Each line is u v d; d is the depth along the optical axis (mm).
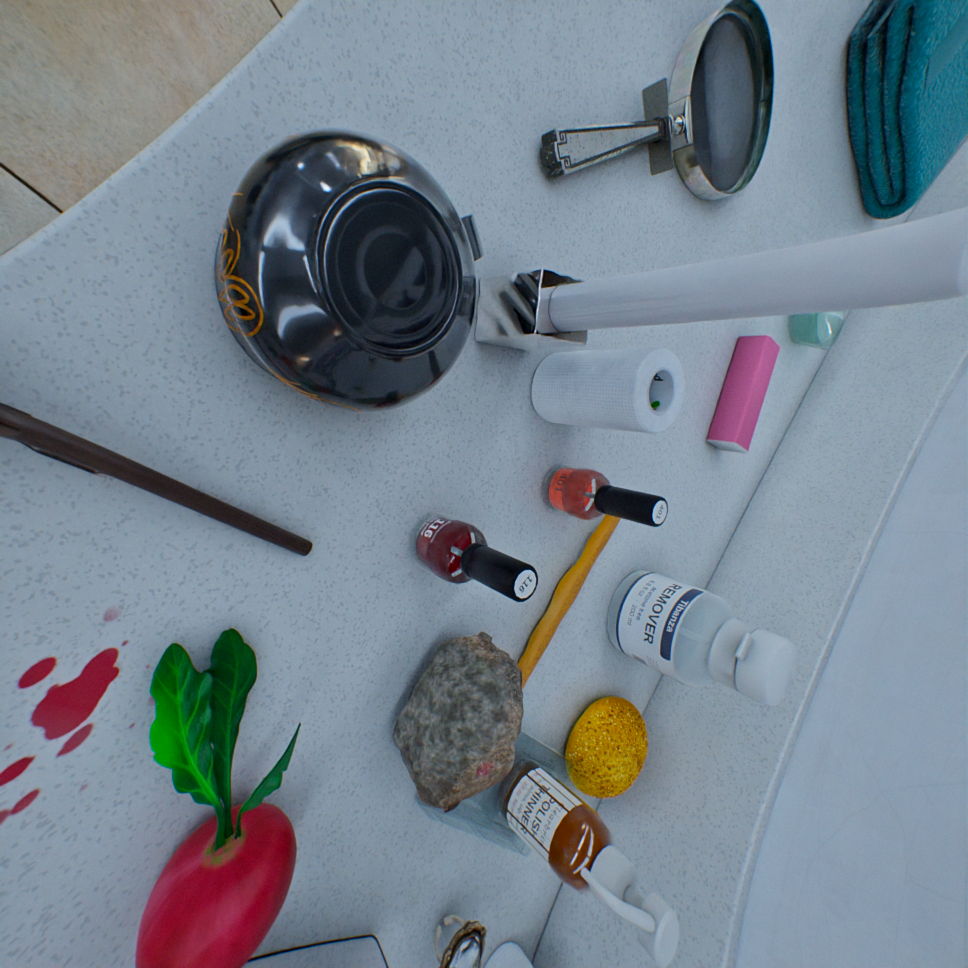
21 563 193
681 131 355
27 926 218
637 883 303
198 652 231
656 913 278
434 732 266
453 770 264
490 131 282
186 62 954
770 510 500
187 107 958
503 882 377
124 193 195
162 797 233
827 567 442
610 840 315
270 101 218
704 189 385
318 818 280
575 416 308
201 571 227
